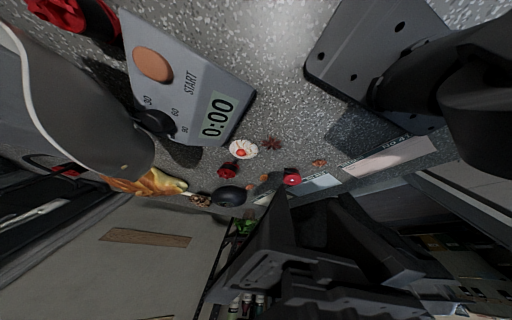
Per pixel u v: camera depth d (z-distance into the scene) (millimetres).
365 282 52
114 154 86
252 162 217
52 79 57
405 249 614
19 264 556
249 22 90
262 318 54
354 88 111
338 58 95
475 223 921
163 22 92
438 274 502
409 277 73
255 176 253
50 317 556
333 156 196
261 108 140
